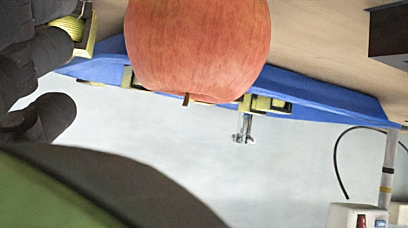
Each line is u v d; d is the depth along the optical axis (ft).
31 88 0.348
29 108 0.373
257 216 2.664
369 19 0.548
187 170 2.347
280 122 2.740
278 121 2.730
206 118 2.404
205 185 2.422
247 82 0.471
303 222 2.912
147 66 0.441
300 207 2.888
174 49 0.414
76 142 1.984
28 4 0.287
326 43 0.766
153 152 2.220
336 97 1.227
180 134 2.309
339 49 0.796
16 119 0.352
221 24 0.414
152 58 0.431
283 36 0.766
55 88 1.917
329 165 3.042
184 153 2.330
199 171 2.393
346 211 2.090
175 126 2.289
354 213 2.077
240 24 0.425
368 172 3.316
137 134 2.162
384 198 2.379
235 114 2.523
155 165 2.230
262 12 0.453
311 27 0.677
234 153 2.533
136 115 2.154
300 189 2.879
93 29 0.726
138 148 2.169
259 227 2.678
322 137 2.983
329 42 0.755
